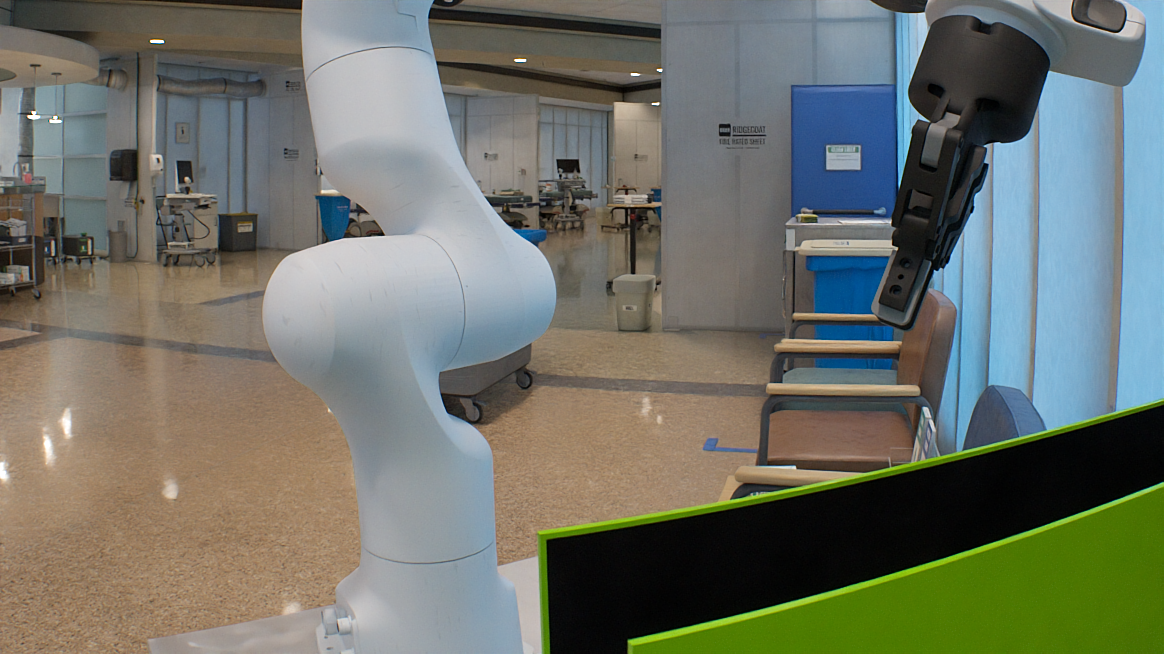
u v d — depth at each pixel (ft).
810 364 14.016
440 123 2.276
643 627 0.713
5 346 17.254
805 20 21.788
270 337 1.919
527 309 2.307
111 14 29.936
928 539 0.842
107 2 29.760
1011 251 6.887
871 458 7.476
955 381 10.019
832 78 21.662
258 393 14.985
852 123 17.155
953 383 10.201
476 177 60.316
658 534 0.718
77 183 38.553
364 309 1.917
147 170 35.232
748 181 22.083
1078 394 4.719
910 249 1.530
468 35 38.013
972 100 1.522
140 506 9.329
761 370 17.647
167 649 2.255
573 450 12.469
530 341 2.413
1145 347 3.627
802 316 11.210
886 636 0.585
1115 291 4.084
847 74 21.589
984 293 8.161
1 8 26.975
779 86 21.931
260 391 15.134
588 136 75.366
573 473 11.470
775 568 0.767
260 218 43.613
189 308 23.926
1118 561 0.696
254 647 2.338
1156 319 3.504
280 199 42.870
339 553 8.608
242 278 31.148
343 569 8.233
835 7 21.643
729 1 22.179
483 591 2.154
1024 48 1.543
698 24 22.334
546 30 39.765
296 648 2.362
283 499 10.019
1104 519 0.684
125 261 35.233
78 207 38.517
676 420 14.069
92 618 6.611
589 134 75.509
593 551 0.694
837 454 7.588
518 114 58.724
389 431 2.019
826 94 17.254
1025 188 6.357
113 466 10.574
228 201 43.104
